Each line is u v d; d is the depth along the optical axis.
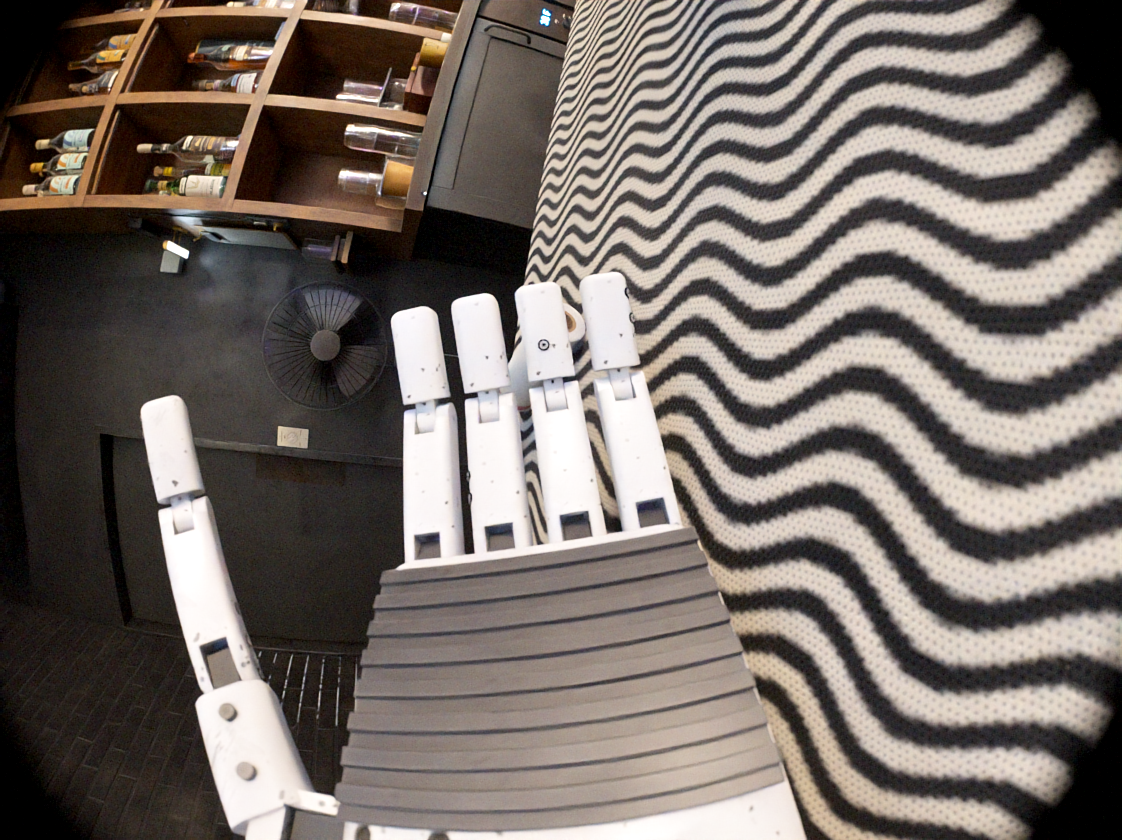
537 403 0.127
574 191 0.266
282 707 1.194
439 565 0.096
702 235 0.145
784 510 0.105
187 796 0.692
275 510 1.484
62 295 0.968
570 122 0.288
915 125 0.067
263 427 1.372
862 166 0.083
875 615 0.075
